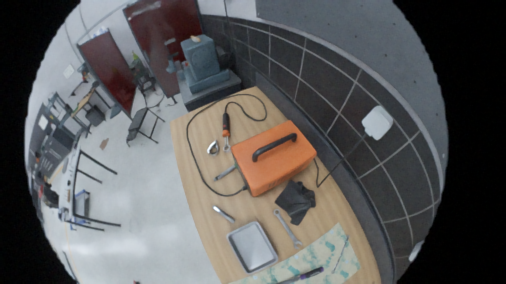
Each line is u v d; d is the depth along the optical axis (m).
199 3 1.187
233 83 1.235
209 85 1.222
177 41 1.575
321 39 0.345
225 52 1.061
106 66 1.557
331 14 0.227
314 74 0.467
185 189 0.659
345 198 0.521
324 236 0.454
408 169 0.194
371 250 0.337
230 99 0.958
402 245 0.157
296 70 0.555
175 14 1.235
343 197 0.527
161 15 1.158
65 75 1.405
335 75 0.374
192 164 0.729
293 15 0.351
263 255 0.458
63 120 1.835
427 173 0.113
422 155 0.136
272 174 0.478
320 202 0.541
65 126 2.081
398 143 0.224
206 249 0.498
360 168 0.412
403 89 0.151
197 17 1.399
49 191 0.682
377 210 0.340
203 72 1.109
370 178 0.368
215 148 0.764
